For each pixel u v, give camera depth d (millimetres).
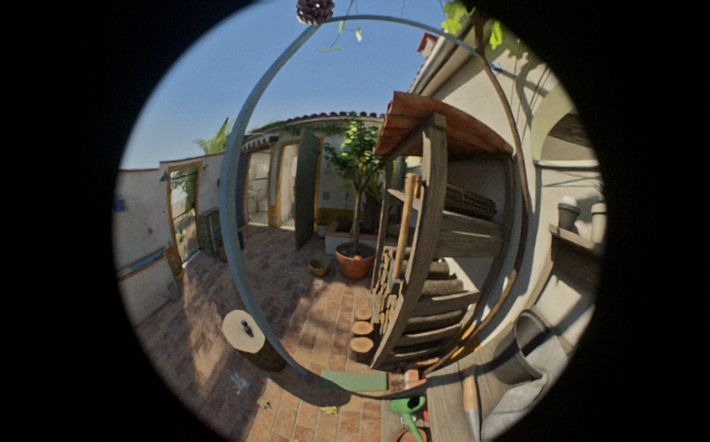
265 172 5087
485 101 223
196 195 1195
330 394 399
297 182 2240
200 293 661
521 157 135
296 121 2607
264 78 103
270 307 1241
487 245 442
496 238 431
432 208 399
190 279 637
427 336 609
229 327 426
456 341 618
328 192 3275
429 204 397
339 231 2746
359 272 1926
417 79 752
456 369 132
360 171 1638
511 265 362
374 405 276
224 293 1060
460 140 540
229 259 254
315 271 1919
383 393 432
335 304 1510
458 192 489
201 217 1374
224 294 1046
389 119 439
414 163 2695
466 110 557
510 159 281
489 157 496
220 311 742
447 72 317
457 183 1047
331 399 333
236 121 152
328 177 3181
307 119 2602
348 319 1321
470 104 442
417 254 441
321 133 2878
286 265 2083
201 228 1460
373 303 1457
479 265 698
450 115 283
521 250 224
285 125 2574
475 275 719
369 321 1100
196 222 1334
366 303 1572
